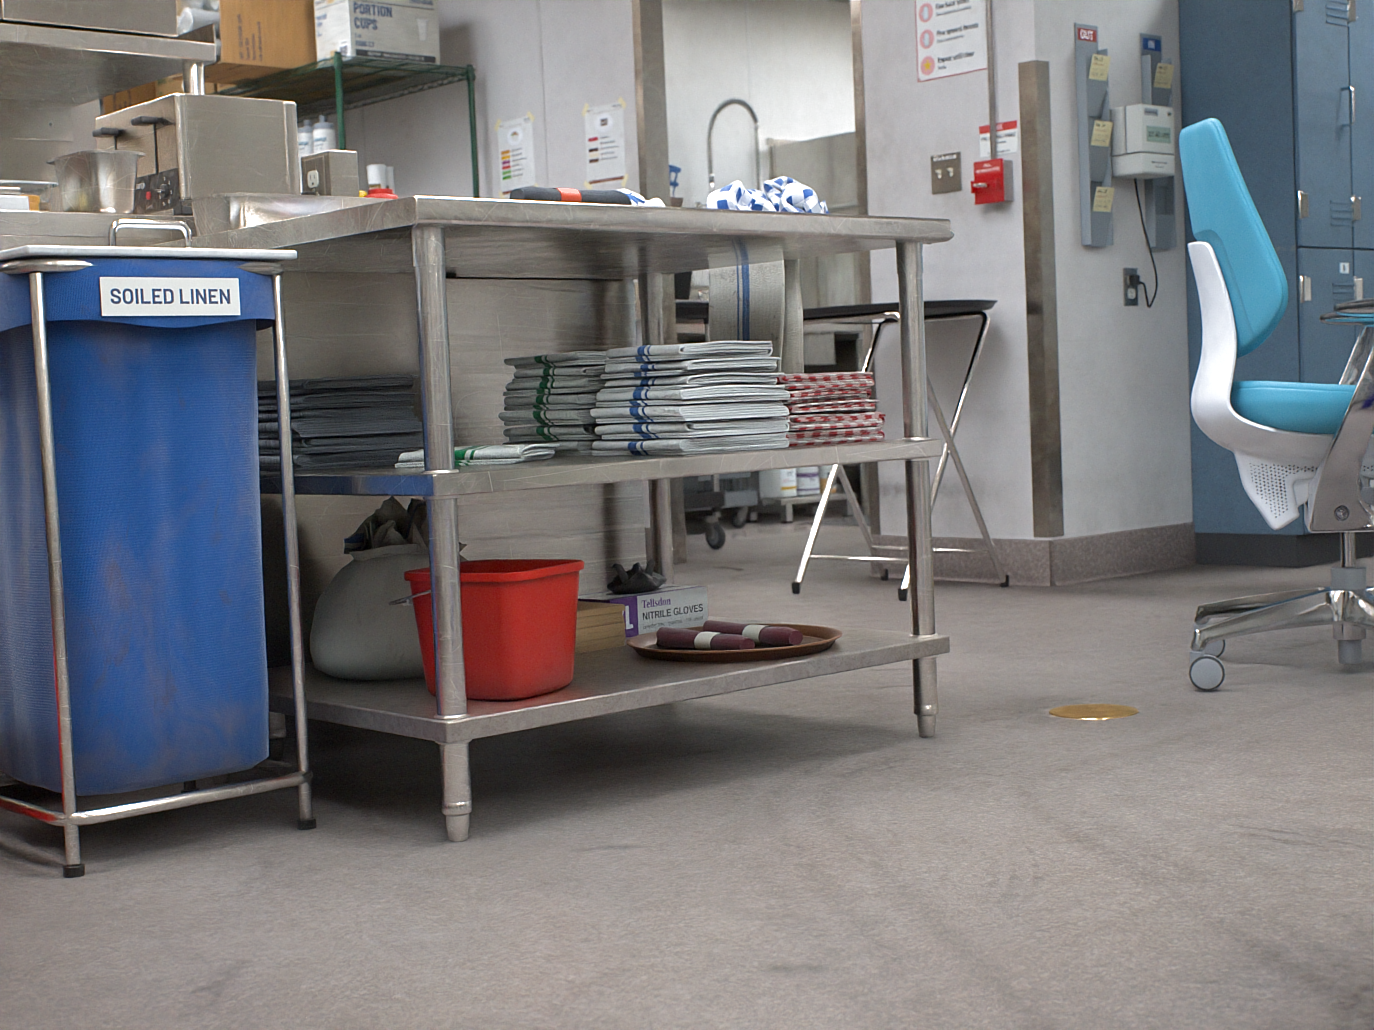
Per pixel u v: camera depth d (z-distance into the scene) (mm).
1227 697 3556
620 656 3190
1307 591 3815
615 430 3064
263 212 3030
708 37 9429
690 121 9360
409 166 7898
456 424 3536
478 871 2473
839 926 2146
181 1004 1965
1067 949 2022
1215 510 6032
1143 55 5882
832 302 9897
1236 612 3949
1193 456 6077
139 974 2078
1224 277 3663
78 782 2590
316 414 3043
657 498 3742
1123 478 5856
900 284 3238
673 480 6923
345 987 1999
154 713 2632
